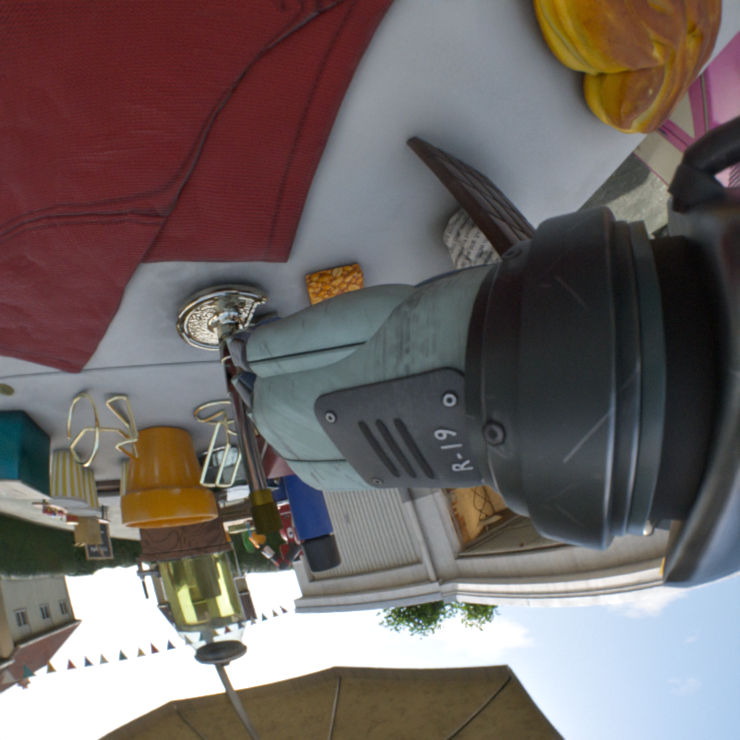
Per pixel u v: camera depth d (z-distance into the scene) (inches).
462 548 172.66
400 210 7.73
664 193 45.83
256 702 49.20
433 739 32.51
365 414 2.71
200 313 8.08
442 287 2.44
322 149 5.32
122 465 16.79
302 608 194.10
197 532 21.67
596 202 47.03
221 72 3.13
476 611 429.09
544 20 2.75
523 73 4.44
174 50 2.38
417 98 4.92
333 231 7.75
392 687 52.96
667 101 3.43
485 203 4.82
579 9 1.97
